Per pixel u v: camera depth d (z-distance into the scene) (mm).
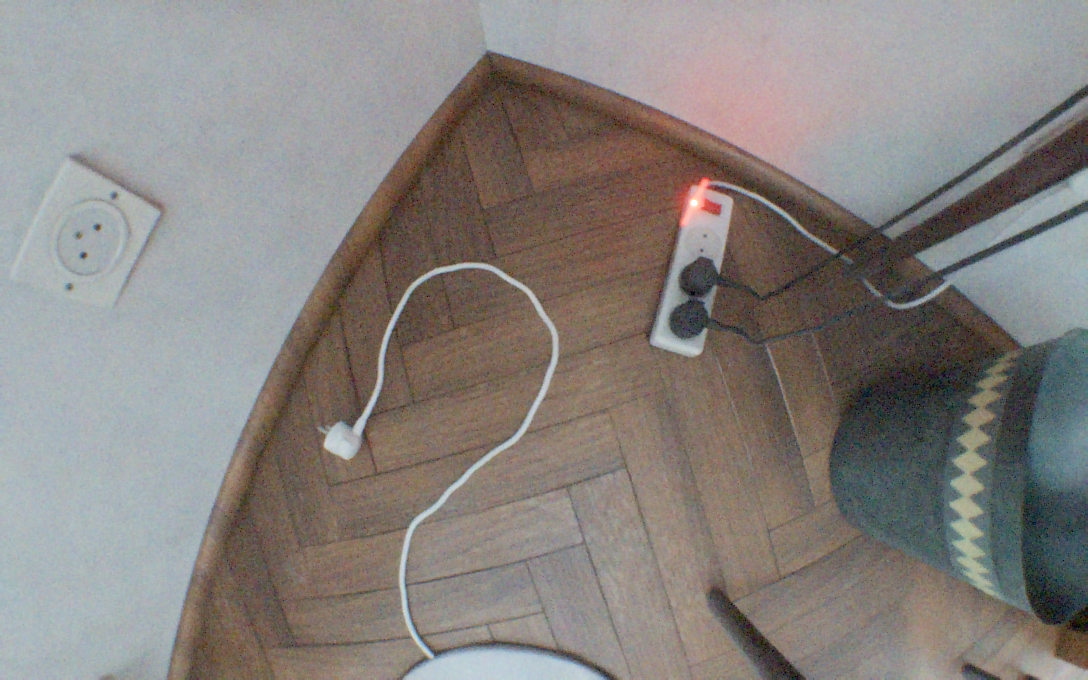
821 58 281
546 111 505
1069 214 108
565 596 392
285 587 390
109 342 200
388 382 439
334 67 290
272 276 354
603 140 494
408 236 473
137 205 182
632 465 419
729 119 419
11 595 116
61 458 172
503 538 406
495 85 517
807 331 382
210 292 285
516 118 504
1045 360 168
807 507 403
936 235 288
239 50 200
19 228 111
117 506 234
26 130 94
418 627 384
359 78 325
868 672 351
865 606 373
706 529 403
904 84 249
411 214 478
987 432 195
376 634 381
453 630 394
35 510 148
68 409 174
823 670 357
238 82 215
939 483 231
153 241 211
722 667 367
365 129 375
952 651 343
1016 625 336
